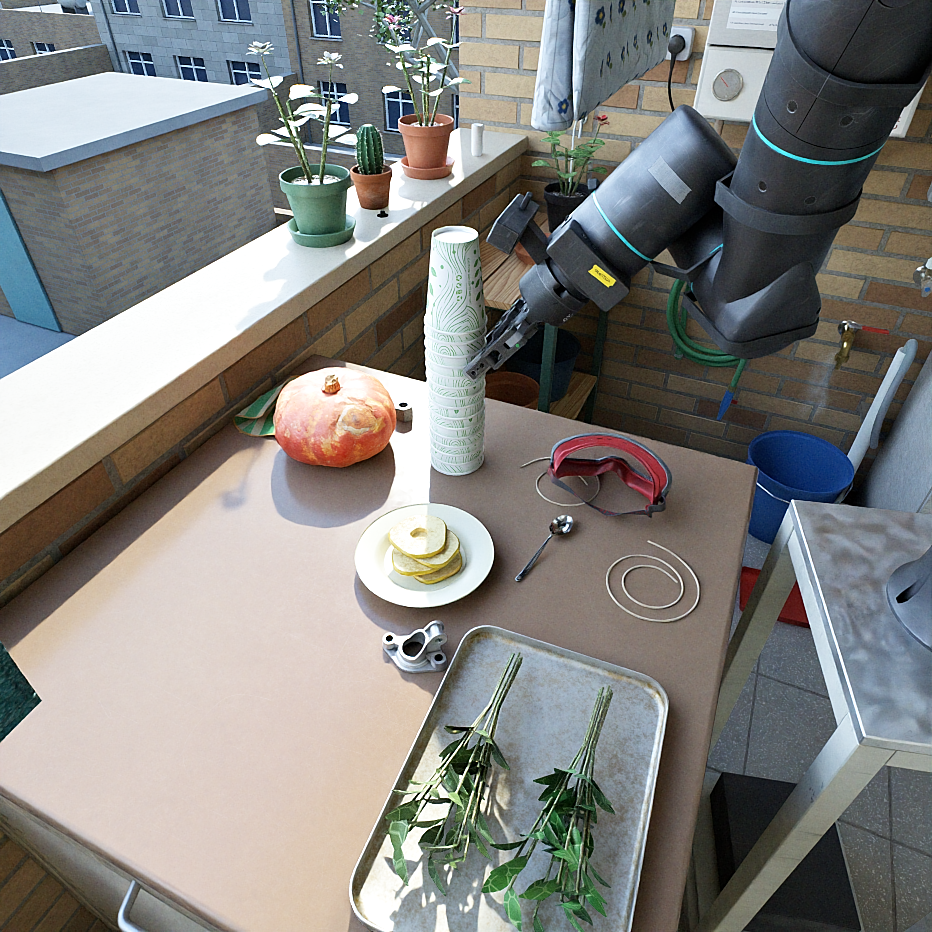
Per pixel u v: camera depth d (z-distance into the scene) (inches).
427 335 32.55
